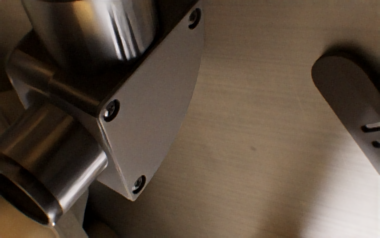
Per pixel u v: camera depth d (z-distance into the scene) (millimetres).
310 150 245
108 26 197
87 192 389
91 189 390
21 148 212
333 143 234
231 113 259
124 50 207
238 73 241
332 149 237
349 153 233
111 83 209
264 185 278
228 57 238
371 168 231
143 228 381
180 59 231
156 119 234
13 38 327
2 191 234
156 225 368
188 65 237
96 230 402
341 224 263
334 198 255
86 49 202
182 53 230
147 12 207
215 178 298
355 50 201
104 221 410
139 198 359
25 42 224
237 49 233
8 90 370
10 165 210
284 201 276
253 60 231
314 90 223
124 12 197
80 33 197
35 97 226
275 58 224
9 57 223
